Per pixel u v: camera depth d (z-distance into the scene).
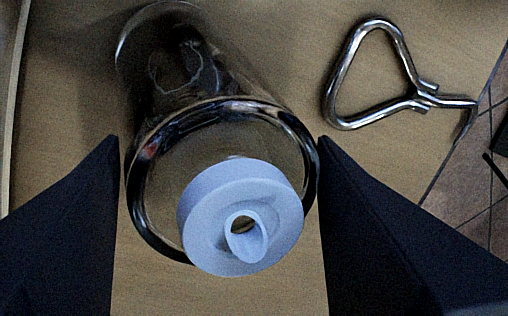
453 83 0.301
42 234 0.080
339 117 0.280
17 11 0.189
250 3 0.236
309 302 0.371
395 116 0.300
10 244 0.076
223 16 0.235
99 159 0.113
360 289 0.098
